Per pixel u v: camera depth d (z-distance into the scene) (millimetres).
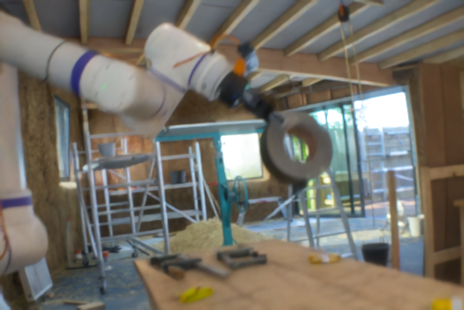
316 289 959
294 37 5528
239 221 8450
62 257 5815
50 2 4204
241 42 5803
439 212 2171
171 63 884
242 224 8531
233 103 881
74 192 6748
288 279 1083
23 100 4772
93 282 4638
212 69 864
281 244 1606
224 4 4487
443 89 2099
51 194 5548
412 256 4085
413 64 6569
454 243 2232
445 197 2173
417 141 6408
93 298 3959
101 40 5464
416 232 5126
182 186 7523
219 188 3656
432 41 5216
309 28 5158
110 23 4977
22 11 4403
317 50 6048
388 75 6579
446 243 2213
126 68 753
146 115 866
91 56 802
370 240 5269
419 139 6357
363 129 10263
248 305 908
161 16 4832
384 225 6294
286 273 1149
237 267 1299
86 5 4193
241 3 4446
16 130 1094
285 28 5199
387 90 6699
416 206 6519
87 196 7914
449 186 2174
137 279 4623
